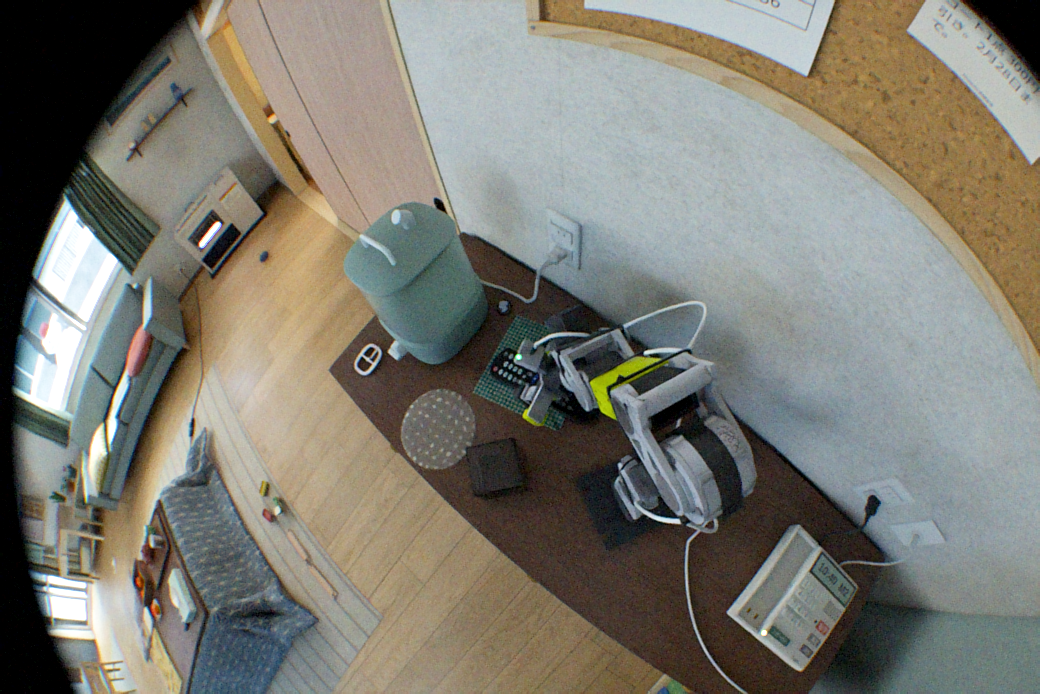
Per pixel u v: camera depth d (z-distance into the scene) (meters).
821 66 0.132
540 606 1.311
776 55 0.147
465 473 0.638
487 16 0.233
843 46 0.103
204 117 0.846
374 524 1.370
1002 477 0.243
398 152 0.672
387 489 1.410
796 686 0.533
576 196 0.477
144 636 0.679
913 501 0.426
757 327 0.458
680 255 0.451
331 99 0.566
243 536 1.266
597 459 0.649
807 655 0.509
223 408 1.482
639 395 0.306
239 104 0.892
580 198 0.476
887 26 0.061
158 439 1.414
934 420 0.311
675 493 0.289
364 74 0.431
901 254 0.221
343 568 1.313
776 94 0.178
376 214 1.174
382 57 0.369
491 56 0.297
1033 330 0.125
